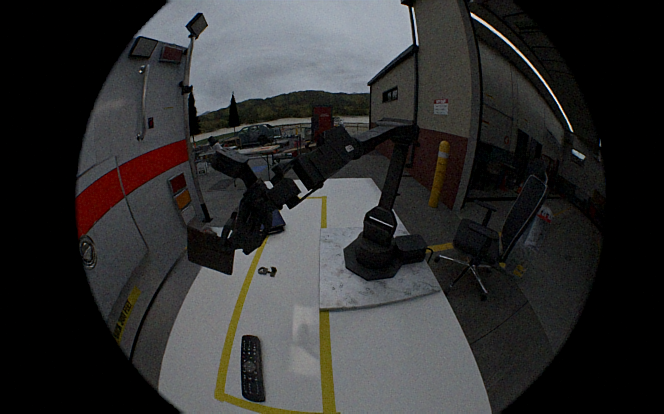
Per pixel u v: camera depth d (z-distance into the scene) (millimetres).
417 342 289
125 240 290
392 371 228
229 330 290
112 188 212
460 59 1434
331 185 1204
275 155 4571
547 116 2432
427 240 1798
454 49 1439
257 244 188
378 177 3752
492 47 1784
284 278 492
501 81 2324
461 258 1472
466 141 1904
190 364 139
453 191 2353
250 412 91
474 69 1328
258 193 221
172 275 604
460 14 816
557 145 3003
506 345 453
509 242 780
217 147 184
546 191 452
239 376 178
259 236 203
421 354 255
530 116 2667
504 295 896
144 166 453
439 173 2261
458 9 763
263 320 346
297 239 675
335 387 199
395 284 455
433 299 403
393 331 331
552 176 3323
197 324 266
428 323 334
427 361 233
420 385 176
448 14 1032
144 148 429
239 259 543
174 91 539
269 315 364
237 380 165
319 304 399
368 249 488
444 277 1289
